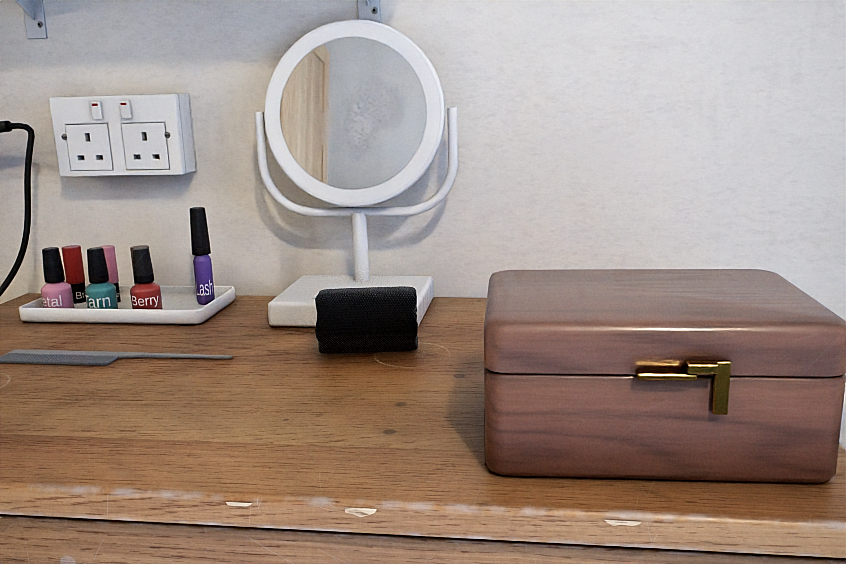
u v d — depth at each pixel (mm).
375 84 791
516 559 452
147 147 857
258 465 487
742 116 802
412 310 668
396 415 556
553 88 821
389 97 791
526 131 835
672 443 445
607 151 829
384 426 539
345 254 896
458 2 813
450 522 437
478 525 435
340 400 586
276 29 845
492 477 464
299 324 768
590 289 506
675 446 445
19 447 521
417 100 787
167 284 935
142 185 909
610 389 441
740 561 433
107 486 466
